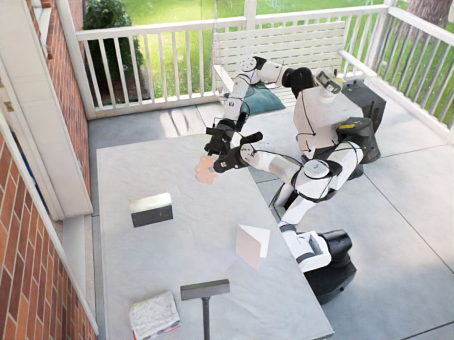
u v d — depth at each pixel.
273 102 2.981
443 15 5.128
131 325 1.223
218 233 1.584
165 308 1.270
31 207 1.283
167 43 5.134
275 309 1.321
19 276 1.048
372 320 2.112
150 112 3.781
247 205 1.714
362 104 1.399
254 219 1.649
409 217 2.730
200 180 1.536
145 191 1.773
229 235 1.576
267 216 1.664
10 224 1.055
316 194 1.173
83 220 2.651
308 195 1.181
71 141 2.422
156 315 1.251
